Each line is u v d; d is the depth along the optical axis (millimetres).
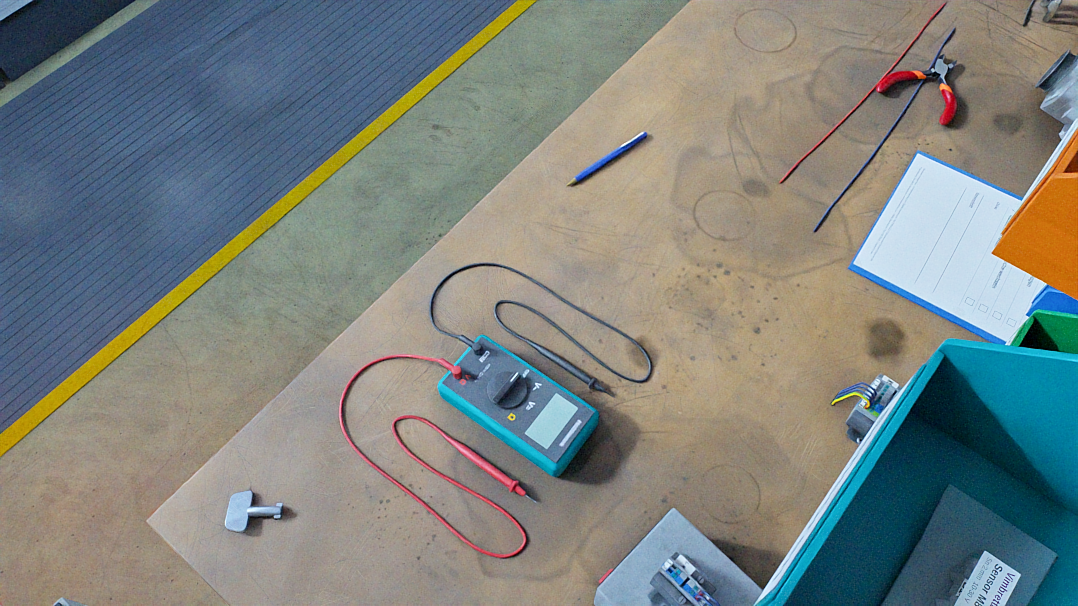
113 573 1729
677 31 1227
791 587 309
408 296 1010
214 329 2008
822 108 1152
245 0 2566
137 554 1747
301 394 948
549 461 871
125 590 1712
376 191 2206
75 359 1967
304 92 2376
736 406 937
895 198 1070
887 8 1247
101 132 2309
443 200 2190
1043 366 322
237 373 1950
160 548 1753
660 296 1007
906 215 1057
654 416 932
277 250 2118
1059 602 356
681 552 775
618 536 867
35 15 2354
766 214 1065
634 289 1012
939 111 1147
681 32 1226
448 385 912
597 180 1094
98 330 2006
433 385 952
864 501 381
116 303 2042
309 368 964
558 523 874
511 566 853
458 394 906
